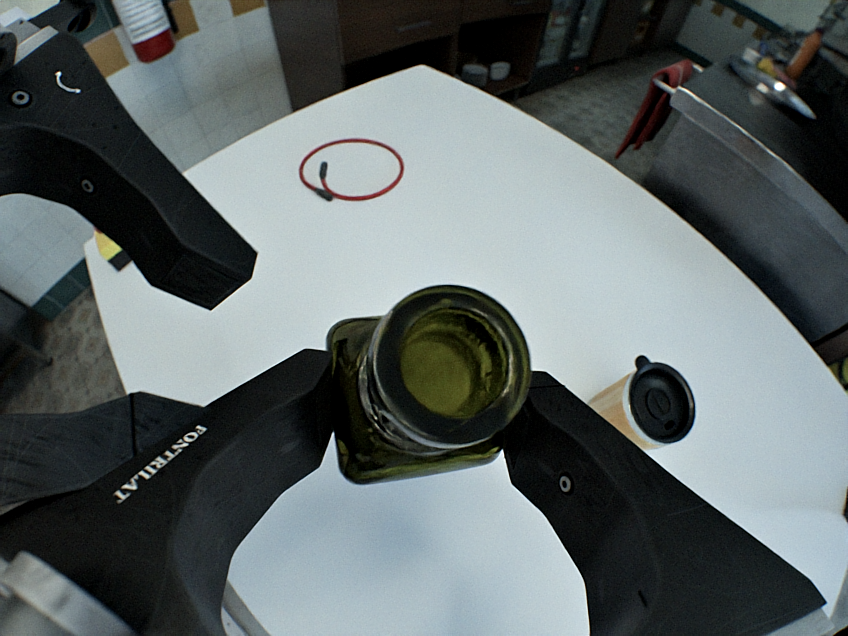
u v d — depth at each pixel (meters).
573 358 0.404
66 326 1.157
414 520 0.322
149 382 0.370
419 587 0.292
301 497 0.327
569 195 0.534
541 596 0.288
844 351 0.403
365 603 0.283
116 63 0.765
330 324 0.414
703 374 0.399
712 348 0.417
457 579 0.297
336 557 0.302
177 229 0.067
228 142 1.373
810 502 0.309
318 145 0.573
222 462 0.055
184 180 0.071
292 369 0.084
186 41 0.899
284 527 0.312
